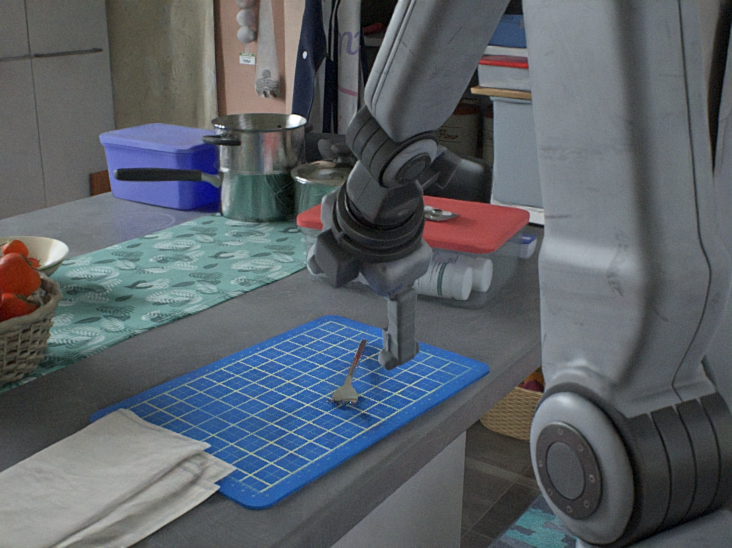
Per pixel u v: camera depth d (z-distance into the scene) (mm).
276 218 1527
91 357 1018
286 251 1383
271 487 770
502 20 2544
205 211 1591
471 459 2590
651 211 385
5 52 2634
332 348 1041
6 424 873
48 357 1015
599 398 413
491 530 2273
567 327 433
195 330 1094
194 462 798
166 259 1340
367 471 803
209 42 2686
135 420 864
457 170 1570
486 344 1066
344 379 966
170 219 1541
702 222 397
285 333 1080
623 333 400
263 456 817
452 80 547
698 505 420
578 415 418
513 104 2389
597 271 408
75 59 2841
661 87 384
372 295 1213
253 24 2607
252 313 1147
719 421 421
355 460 819
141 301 1179
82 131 2917
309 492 770
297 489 772
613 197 397
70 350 1033
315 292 1221
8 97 2671
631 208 389
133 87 2952
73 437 825
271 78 2565
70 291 1210
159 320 1120
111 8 2925
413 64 519
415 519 1580
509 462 2578
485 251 1124
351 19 2452
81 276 1266
